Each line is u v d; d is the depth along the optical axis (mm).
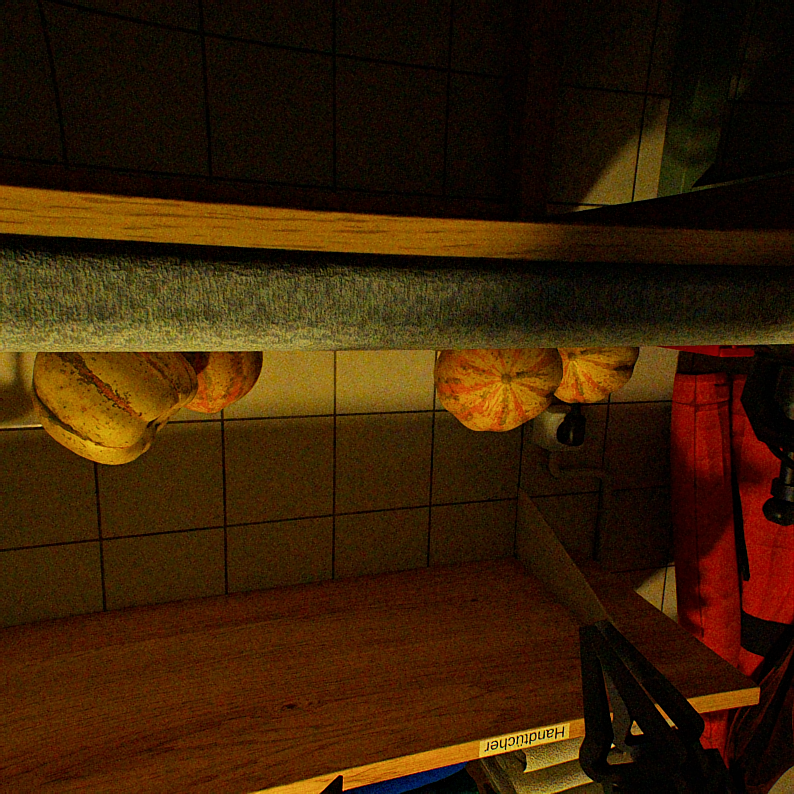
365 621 784
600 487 1001
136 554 799
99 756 573
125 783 545
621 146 882
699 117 825
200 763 563
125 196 169
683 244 225
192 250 175
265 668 690
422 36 770
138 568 804
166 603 818
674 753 326
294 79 737
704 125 830
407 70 773
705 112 826
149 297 172
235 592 851
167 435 779
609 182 888
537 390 421
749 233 232
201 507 811
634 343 231
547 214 870
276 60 727
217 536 826
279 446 825
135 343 176
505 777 725
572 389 550
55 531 764
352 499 874
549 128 788
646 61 866
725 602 920
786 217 449
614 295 216
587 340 221
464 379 425
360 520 884
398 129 784
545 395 430
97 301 168
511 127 808
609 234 215
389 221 191
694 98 820
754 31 905
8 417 723
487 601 840
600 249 215
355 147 773
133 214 170
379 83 766
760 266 237
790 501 729
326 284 185
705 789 360
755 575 988
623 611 830
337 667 694
